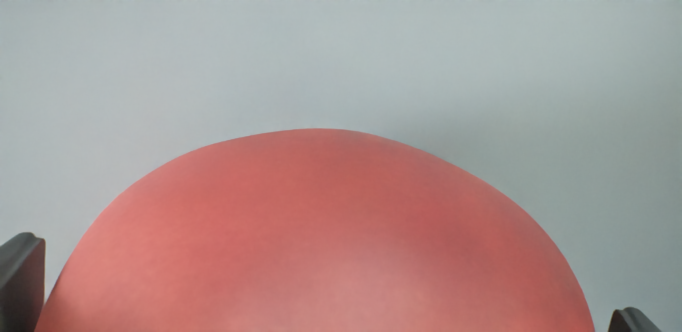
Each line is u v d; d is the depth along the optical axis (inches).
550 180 4.82
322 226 2.96
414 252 2.95
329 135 3.52
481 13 4.16
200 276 2.85
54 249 4.71
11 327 3.39
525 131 4.60
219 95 4.26
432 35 4.20
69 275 3.13
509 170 4.74
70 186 4.48
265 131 4.42
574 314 3.23
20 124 4.23
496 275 3.03
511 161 4.71
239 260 2.88
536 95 4.47
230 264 2.87
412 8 4.10
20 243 3.54
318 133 3.55
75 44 4.01
